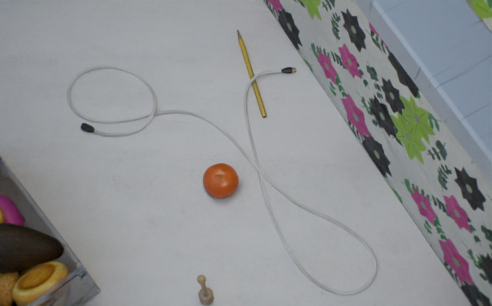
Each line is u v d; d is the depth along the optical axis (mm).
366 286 1123
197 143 1219
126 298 1122
